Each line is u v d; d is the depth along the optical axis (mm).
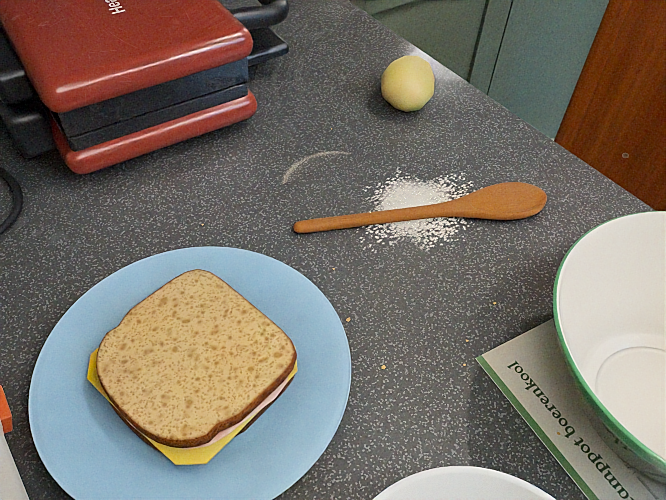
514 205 528
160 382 375
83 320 427
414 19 1067
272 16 581
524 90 1454
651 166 688
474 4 1139
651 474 340
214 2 552
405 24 1062
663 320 434
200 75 529
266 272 460
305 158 573
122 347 391
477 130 610
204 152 573
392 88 596
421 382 421
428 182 557
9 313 447
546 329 452
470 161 578
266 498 348
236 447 380
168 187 540
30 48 492
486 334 449
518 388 419
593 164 724
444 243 507
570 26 1393
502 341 445
